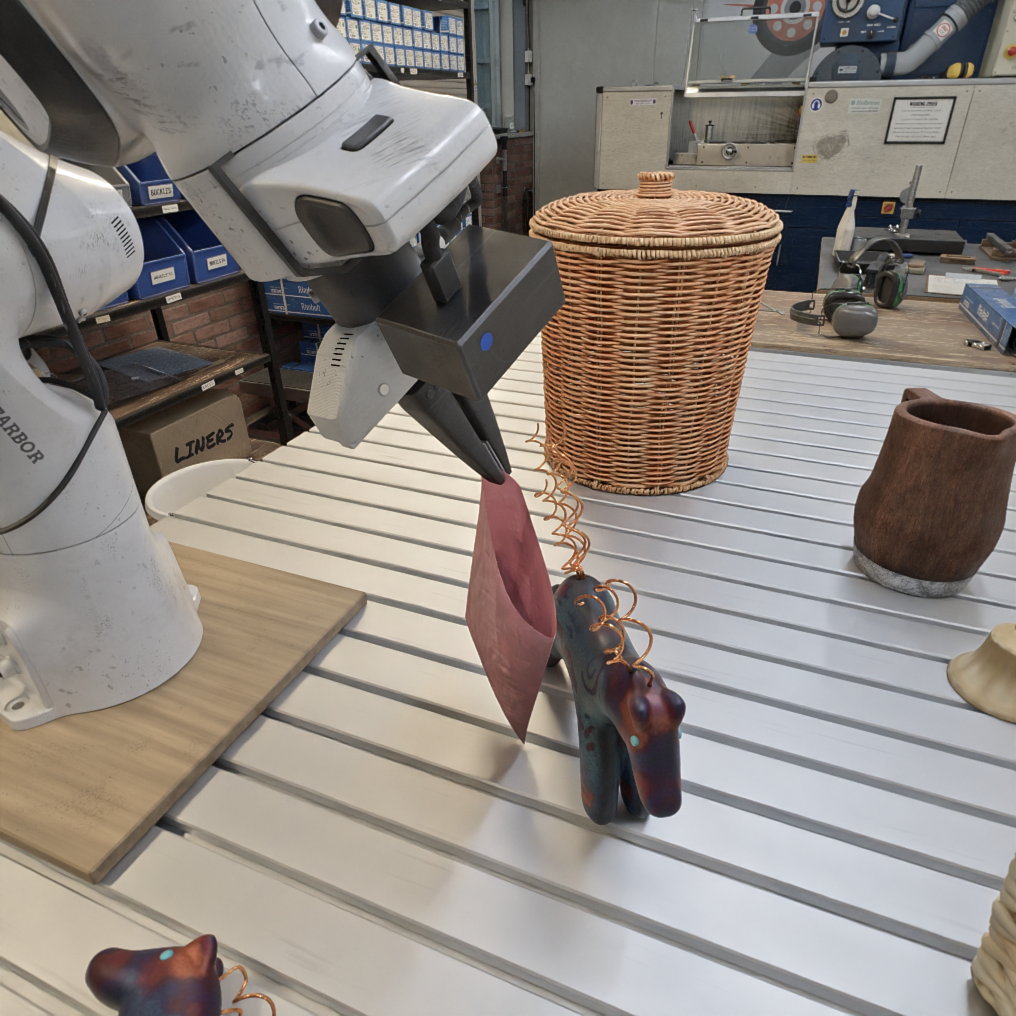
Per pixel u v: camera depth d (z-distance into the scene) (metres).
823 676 0.597
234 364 2.486
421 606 0.688
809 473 0.926
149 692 0.569
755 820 0.478
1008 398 1.153
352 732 0.549
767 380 1.241
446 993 0.386
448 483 0.913
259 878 0.446
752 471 0.933
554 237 0.769
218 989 0.369
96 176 0.505
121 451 0.532
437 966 0.399
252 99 0.236
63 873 0.460
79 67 0.249
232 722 0.540
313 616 0.652
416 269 0.315
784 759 0.531
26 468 0.466
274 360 2.617
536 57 5.975
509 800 0.508
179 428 2.353
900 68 4.044
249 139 0.241
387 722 0.558
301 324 3.774
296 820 0.482
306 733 0.549
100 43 0.223
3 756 0.514
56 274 0.445
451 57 3.450
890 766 0.516
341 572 0.740
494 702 0.575
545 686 0.593
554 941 0.410
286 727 0.554
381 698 0.581
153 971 0.367
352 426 0.317
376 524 0.824
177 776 0.497
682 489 0.882
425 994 0.386
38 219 0.436
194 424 2.410
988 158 3.905
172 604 0.592
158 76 0.230
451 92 5.020
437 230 0.251
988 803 0.487
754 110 4.617
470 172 0.246
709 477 0.899
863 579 0.727
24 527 0.484
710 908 0.426
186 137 0.243
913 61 4.016
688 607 0.682
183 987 0.359
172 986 0.359
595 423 0.848
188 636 0.605
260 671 0.589
